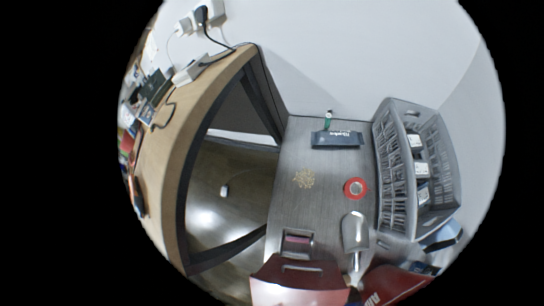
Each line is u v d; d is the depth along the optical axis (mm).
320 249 210
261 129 639
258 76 325
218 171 828
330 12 157
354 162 359
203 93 118
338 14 159
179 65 219
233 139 864
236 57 174
